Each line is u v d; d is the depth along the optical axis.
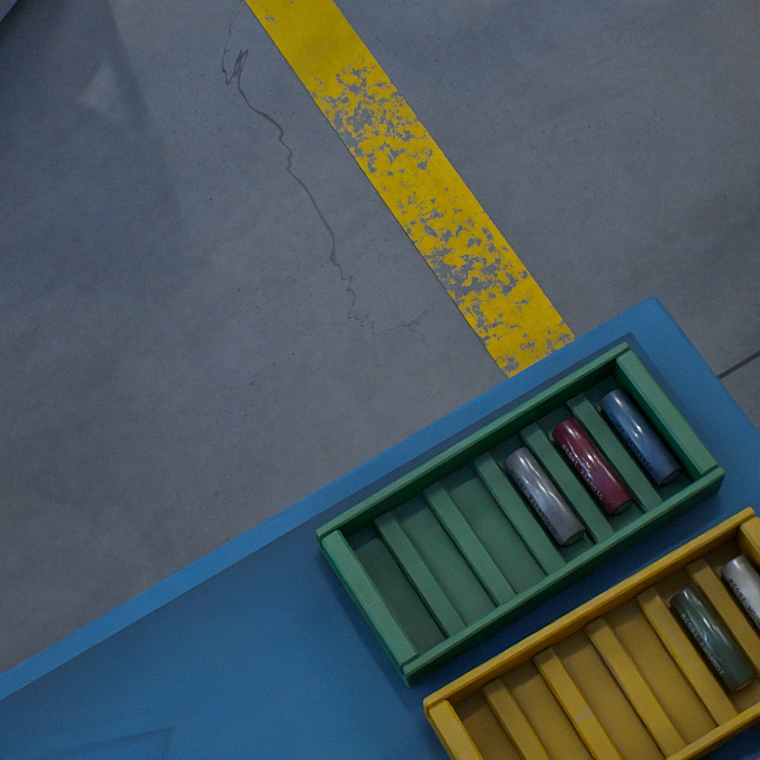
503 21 2.286
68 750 1.014
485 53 2.267
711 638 0.997
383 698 1.016
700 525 1.049
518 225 2.160
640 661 1.012
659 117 2.213
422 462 1.075
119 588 1.995
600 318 2.102
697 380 1.088
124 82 2.279
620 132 2.207
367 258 2.152
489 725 1.001
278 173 2.209
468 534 1.042
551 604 1.034
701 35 2.260
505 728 0.994
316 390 2.083
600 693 1.005
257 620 1.039
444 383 2.078
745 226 2.142
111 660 1.034
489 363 2.085
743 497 1.055
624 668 1.003
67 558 2.013
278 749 1.007
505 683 1.011
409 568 1.035
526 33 2.276
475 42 2.274
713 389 1.085
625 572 1.039
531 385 1.092
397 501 1.050
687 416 1.078
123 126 2.251
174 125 2.247
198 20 2.313
